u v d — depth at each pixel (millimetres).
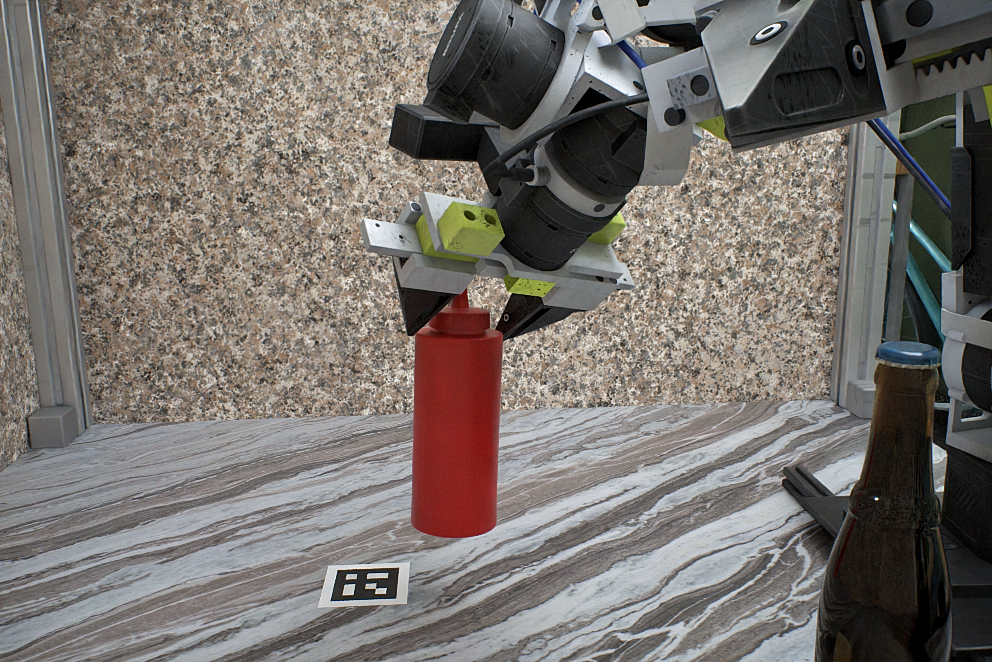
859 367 1073
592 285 583
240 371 1050
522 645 591
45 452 961
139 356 1037
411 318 572
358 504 817
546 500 821
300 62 978
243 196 1006
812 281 1077
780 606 635
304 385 1059
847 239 1053
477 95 450
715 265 1063
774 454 928
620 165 477
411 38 981
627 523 771
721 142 1031
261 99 984
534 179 489
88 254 1007
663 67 263
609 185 488
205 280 1023
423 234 524
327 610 637
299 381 1058
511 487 851
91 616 633
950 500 665
